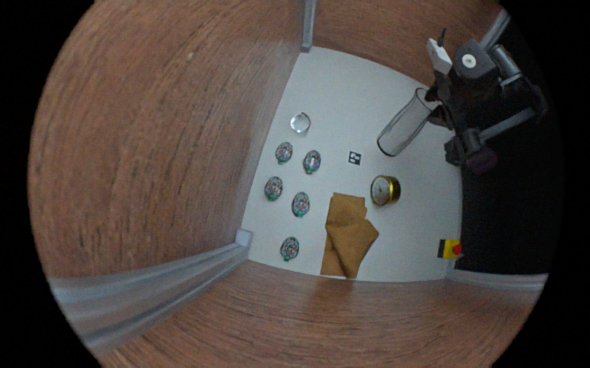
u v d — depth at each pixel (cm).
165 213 14.2
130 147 8.4
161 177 13.0
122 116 6.8
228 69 18.9
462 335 6.6
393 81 60.4
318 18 48.6
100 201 5.9
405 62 55.8
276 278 32.6
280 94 52.0
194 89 14.2
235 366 6.7
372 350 10.4
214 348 8.0
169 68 9.6
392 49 52.3
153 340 5.1
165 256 14.2
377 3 33.4
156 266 12.2
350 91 56.8
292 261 42.1
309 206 44.2
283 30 32.7
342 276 41.0
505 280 11.8
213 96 18.2
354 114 54.0
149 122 9.8
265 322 15.1
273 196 44.3
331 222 43.8
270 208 45.5
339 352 10.6
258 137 42.1
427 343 8.8
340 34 54.3
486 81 9.6
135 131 8.6
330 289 31.4
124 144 7.7
